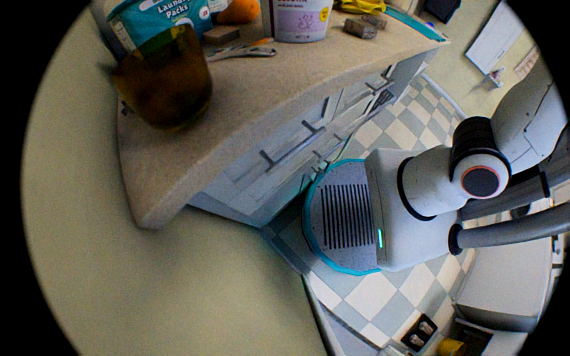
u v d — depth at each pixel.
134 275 0.066
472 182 0.157
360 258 0.704
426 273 0.907
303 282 0.695
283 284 0.416
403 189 0.319
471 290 0.707
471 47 0.731
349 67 0.173
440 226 0.302
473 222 1.053
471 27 0.545
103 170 0.084
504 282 0.411
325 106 0.305
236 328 0.117
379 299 0.854
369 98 0.468
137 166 0.116
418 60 0.768
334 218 0.759
